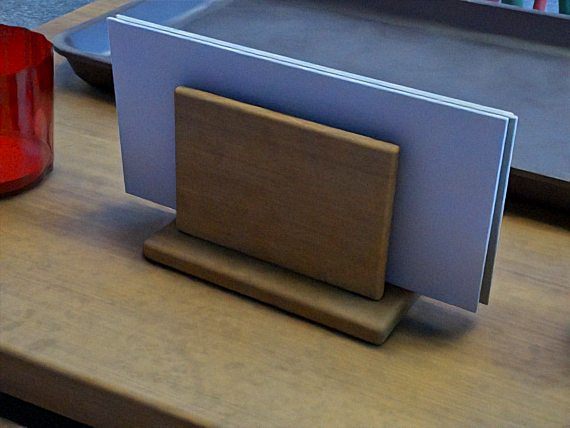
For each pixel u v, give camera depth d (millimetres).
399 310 359
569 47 613
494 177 323
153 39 370
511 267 403
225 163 367
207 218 384
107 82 532
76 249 400
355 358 346
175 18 634
